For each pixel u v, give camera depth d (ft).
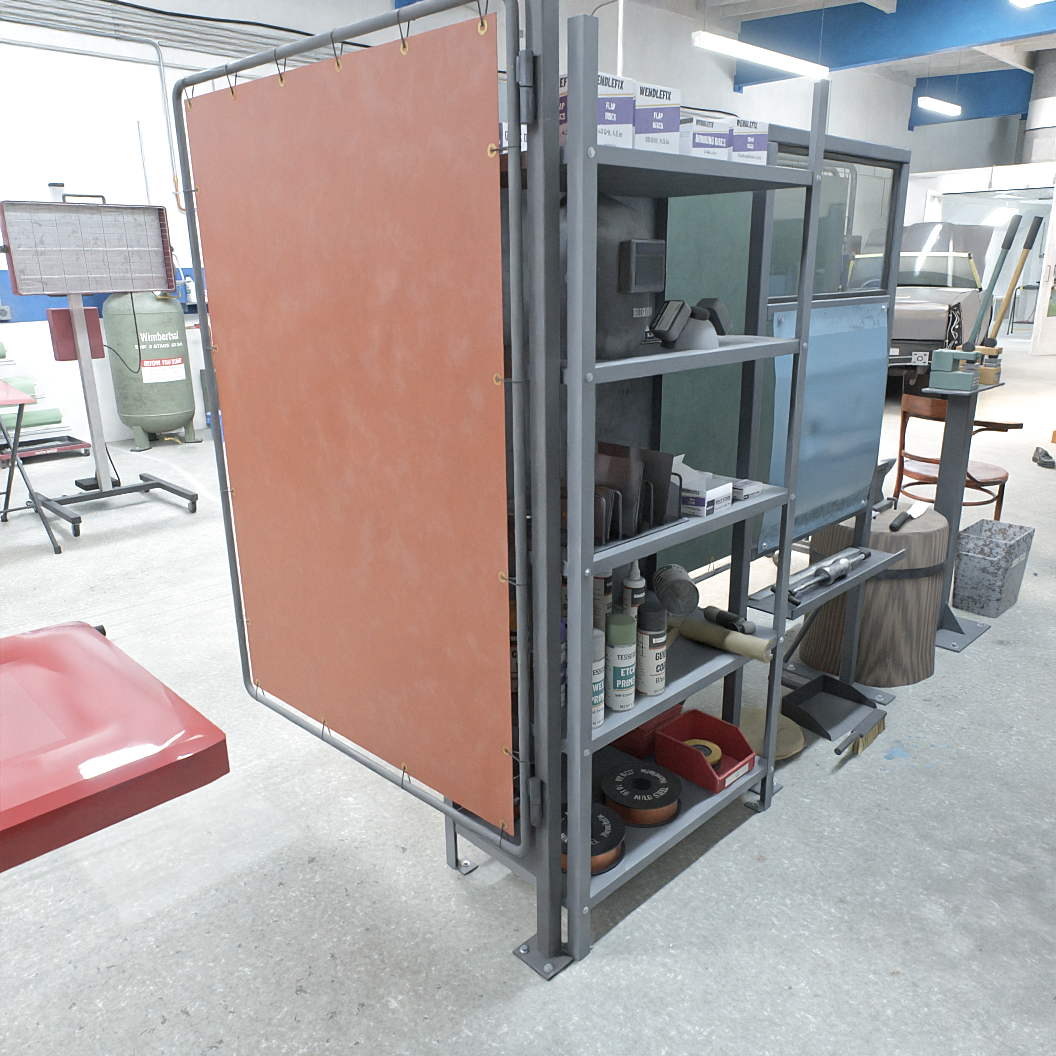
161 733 3.465
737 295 10.281
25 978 5.986
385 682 6.592
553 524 5.162
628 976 5.936
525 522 5.167
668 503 6.540
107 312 22.326
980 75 51.076
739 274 10.225
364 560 6.412
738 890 6.734
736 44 27.474
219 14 24.297
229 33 24.590
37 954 6.194
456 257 5.050
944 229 38.316
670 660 6.780
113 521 16.797
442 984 5.890
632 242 5.017
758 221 6.780
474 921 6.451
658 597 7.620
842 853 7.138
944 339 25.991
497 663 5.633
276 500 7.087
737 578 7.655
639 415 7.641
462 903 6.635
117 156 23.210
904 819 7.561
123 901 6.702
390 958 6.117
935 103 38.120
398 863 7.088
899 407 28.523
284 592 7.343
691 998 5.753
